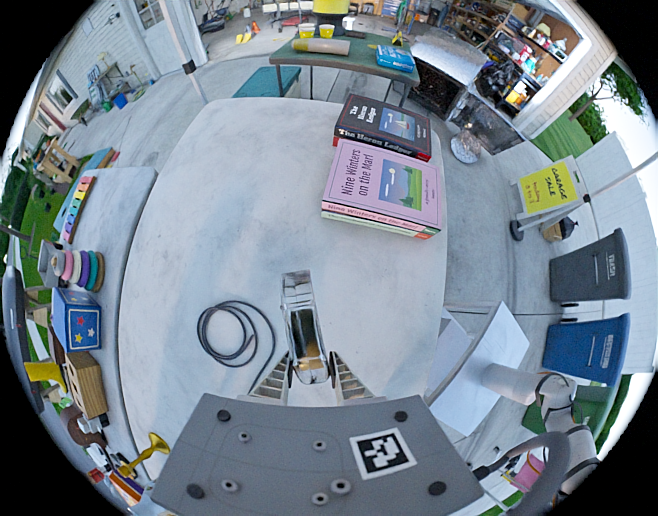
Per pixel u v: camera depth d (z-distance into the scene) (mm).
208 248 341
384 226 361
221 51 1785
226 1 2630
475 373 422
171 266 323
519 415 845
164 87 1514
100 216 323
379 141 376
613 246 431
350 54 618
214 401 59
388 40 742
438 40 790
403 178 344
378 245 370
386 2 2365
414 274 362
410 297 351
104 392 182
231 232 353
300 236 362
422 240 381
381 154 354
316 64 619
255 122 428
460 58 794
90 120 1410
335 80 1579
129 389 220
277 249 353
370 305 342
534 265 1240
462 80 852
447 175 1343
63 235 250
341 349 318
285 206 375
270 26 2172
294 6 1662
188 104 1386
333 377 117
